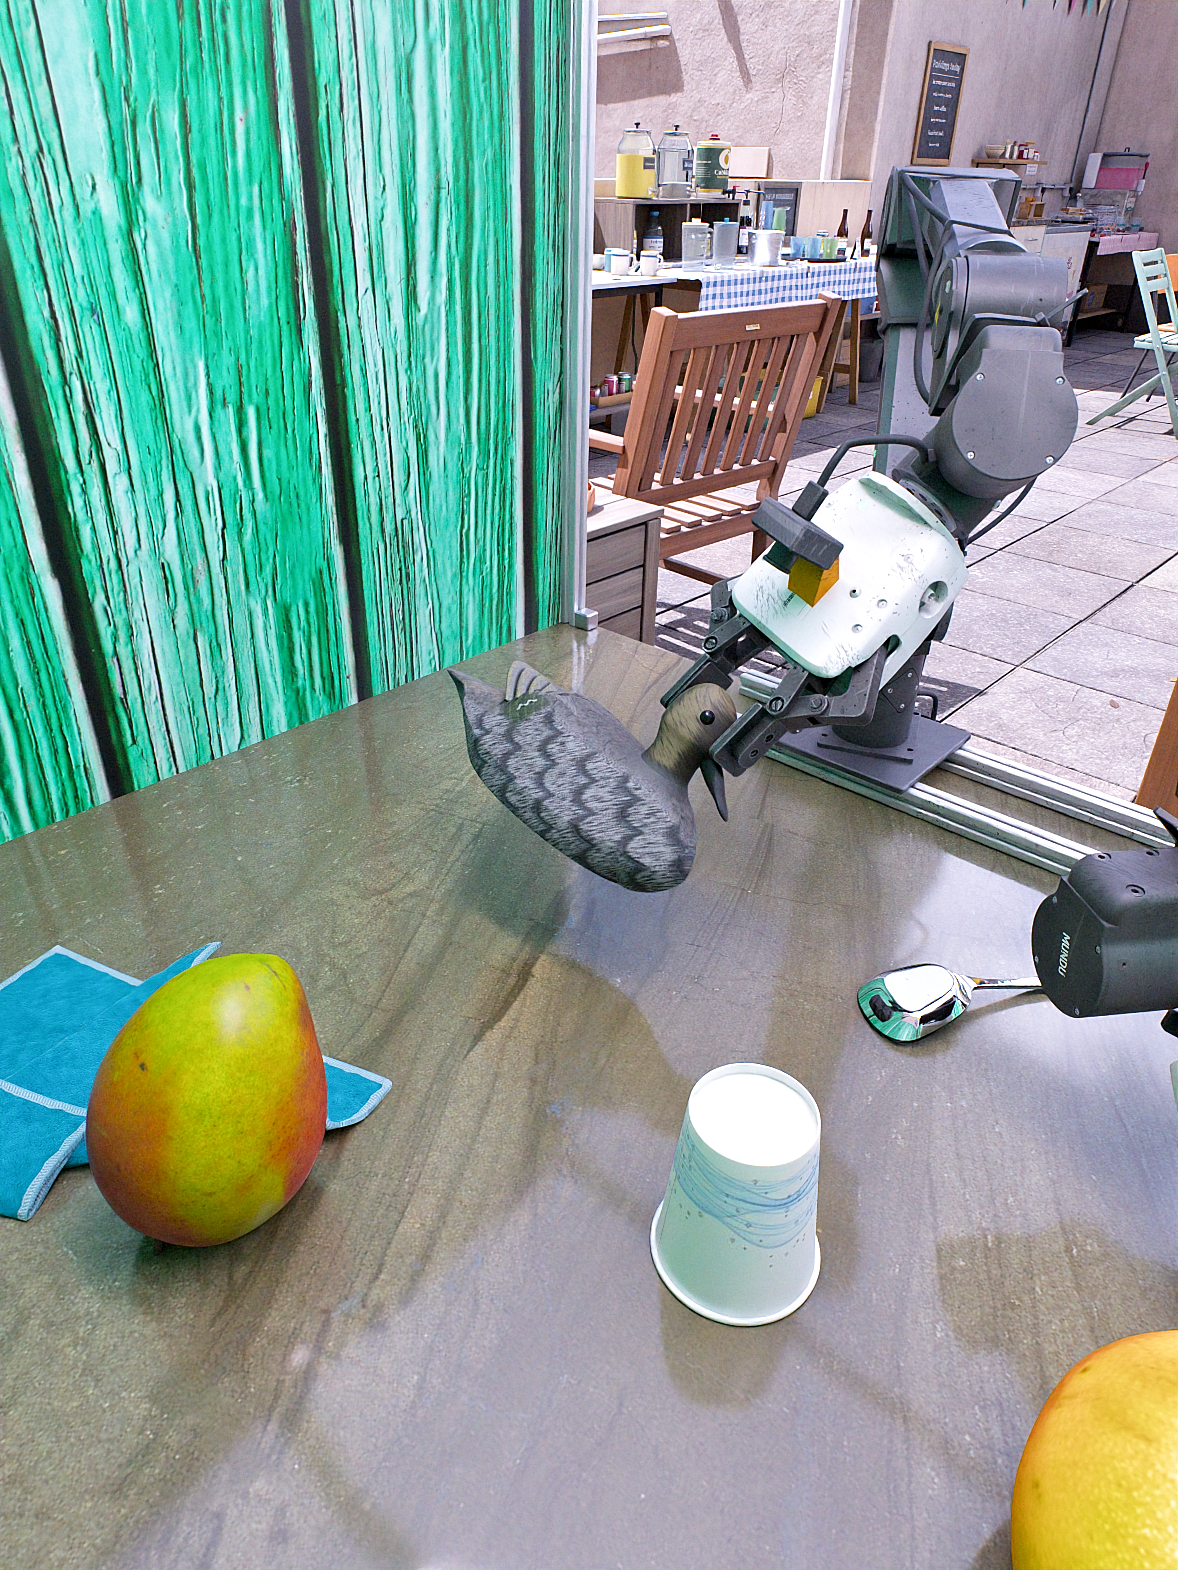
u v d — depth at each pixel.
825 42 6.331
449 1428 0.420
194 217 0.711
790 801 0.840
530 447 1.027
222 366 0.763
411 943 0.679
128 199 0.676
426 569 0.982
